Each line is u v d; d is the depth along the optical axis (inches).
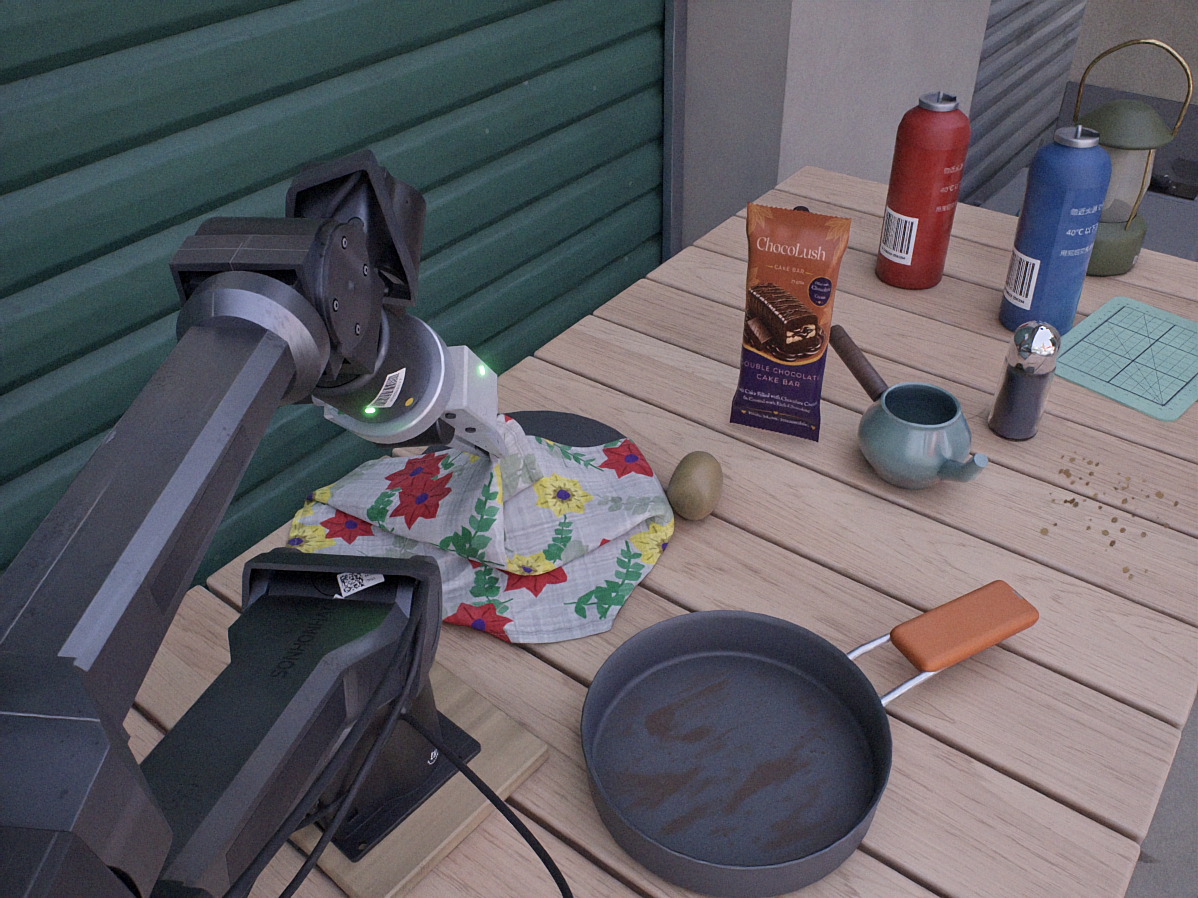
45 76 29.12
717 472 28.83
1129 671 24.63
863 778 22.32
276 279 14.65
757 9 48.88
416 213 19.24
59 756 8.90
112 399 34.40
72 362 33.18
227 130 34.33
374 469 31.07
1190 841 50.03
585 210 52.03
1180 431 32.23
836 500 30.03
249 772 13.66
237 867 12.98
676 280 41.09
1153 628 25.70
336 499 29.88
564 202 50.56
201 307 14.18
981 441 32.10
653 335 37.91
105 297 32.81
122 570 10.65
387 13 37.53
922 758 22.86
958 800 21.98
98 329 33.06
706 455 29.06
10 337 30.79
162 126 32.27
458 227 45.01
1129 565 27.53
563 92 47.24
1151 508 29.35
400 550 28.61
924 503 29.81
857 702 23.20
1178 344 36.16
